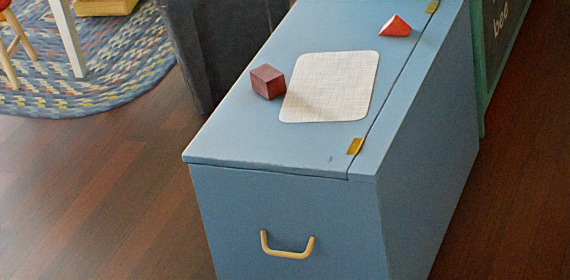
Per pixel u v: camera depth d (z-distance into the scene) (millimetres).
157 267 2866
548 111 3175
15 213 3173
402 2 2806
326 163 2270
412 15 2741
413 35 2656
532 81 3320
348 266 2392
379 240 2311
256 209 2394
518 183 2919
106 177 3253
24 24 4203
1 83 3838
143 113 3525
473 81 2937
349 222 2313
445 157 2729
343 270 2405
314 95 2497
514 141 3079
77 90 3713
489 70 3078
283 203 2352
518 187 2905
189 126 3416
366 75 2533
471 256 2709
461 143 2872
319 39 2714
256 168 2323
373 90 2477
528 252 2688
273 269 2488
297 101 2487
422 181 2550
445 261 2709
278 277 2498
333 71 2572
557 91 3253
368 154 2273
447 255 2726
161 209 3076
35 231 3084
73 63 3750
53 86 3760
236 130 2429
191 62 3340
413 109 2428
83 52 3937
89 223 3075
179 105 3531
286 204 2351
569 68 3347
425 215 2601
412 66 2537
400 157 2367
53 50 3984
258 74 2517
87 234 3034
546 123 3127
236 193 2388
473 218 2829
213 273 2811
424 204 2584
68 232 3056
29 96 3737
